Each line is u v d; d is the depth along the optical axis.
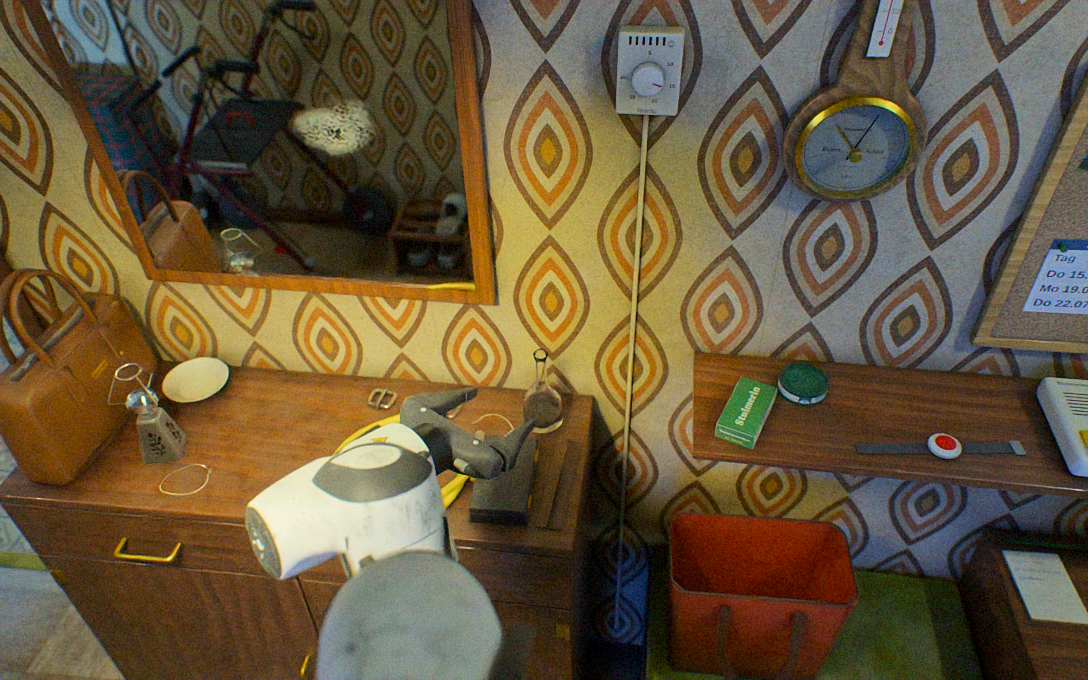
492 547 1.240
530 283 1.312
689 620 1.367
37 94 1.219
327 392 1.475
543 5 1.027
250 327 1.467
